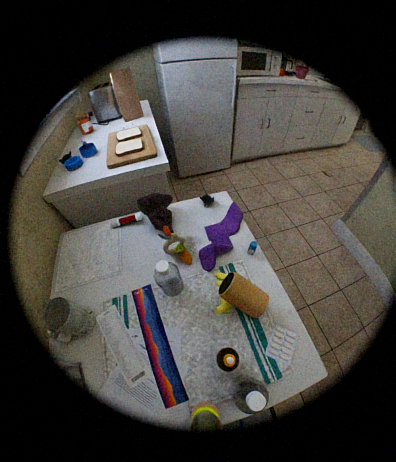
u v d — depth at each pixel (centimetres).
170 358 37.8
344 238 136.9
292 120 178.4
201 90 128.6
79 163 64.8
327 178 192.8
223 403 32.7
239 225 60.2
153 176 66.9
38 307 42.3
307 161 213.5
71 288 48.5
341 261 130.6
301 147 213.0
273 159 215.8
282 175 196.1
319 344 97.9
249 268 51.3
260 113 163.1
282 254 136.4
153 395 33.3
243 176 195.8
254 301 38.0
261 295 39.1
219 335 40.8
